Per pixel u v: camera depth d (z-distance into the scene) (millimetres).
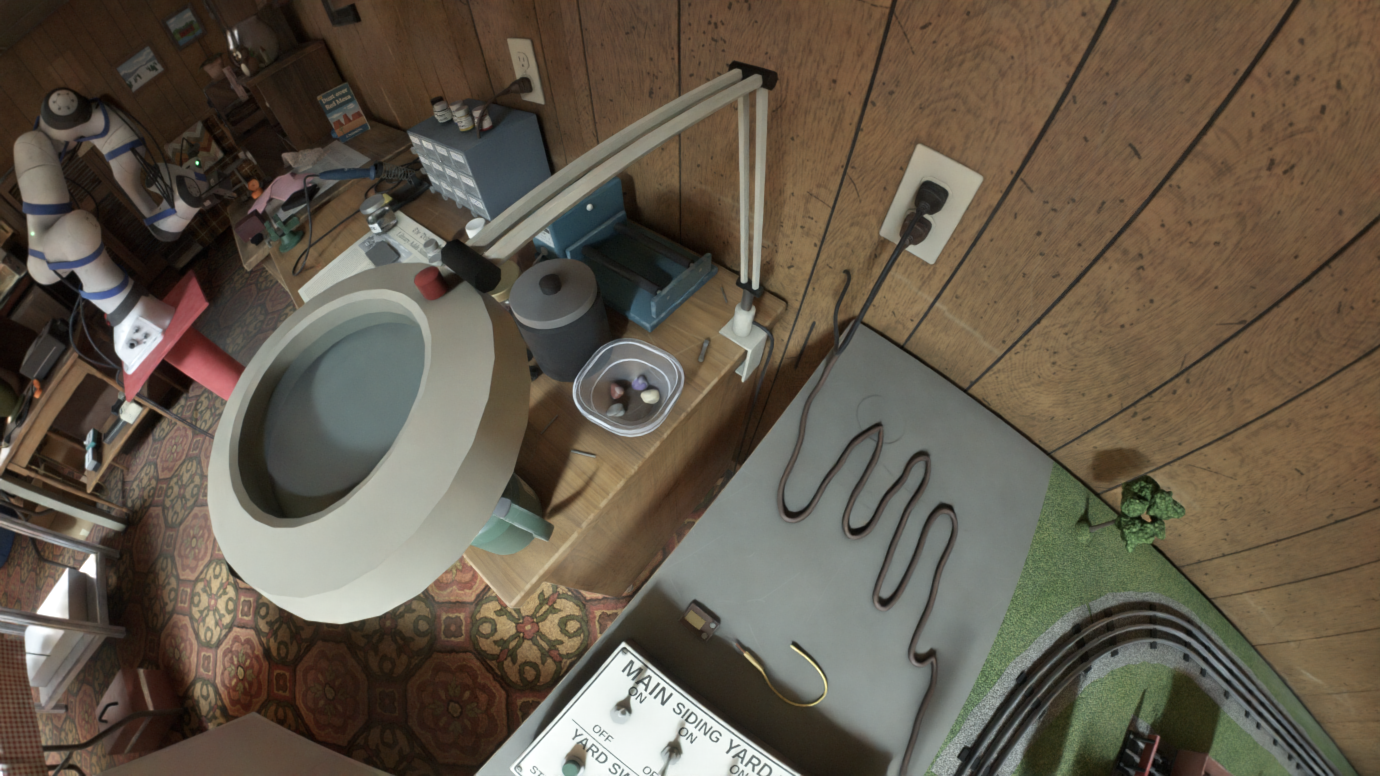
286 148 1241
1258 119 93
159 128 1346
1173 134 147
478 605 1050
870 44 258
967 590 351
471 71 592
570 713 273
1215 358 209
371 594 111
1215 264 173
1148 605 322
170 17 925
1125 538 296
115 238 1432
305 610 107
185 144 1494
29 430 515
